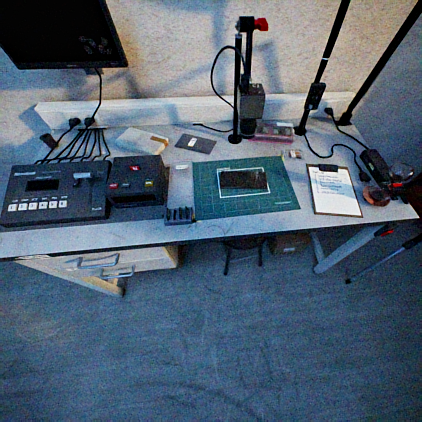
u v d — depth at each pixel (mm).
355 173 740
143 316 1132
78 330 1088
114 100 795
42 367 1000
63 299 1168
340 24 565
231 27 671
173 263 774
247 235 601
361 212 643
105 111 786
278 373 1013
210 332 1100
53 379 976
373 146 1220
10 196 582
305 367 1029
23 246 555
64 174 611
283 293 1219
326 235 1440
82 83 758
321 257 1205
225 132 848
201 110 829
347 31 718
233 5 627
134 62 721
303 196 676
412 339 1108
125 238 576
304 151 797
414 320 1160
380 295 1229
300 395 970
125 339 1072
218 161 750
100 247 559
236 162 750
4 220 562
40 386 961
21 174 603
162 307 1160
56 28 537
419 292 1245
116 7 601
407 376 1020
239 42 545
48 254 552
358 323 1143
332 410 944
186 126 863
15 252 545
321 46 747
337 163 766
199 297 1194
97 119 805
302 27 693
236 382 989
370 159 736
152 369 1007
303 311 1169
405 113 1044
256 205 647
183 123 873
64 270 699
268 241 1382
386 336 1113
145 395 954
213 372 1008
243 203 650
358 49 770
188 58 730
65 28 539
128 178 591
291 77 827
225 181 685
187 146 788
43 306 1145
